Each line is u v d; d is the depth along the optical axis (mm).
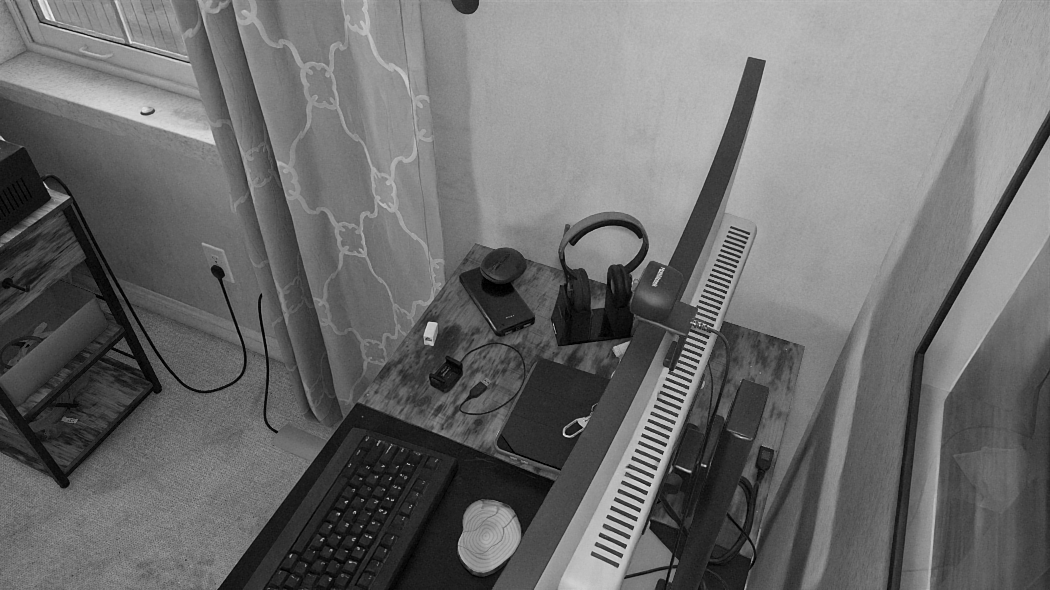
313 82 1327
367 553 985
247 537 1825
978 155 771
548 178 1376
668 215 1319
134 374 2094
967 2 930
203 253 2023
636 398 558
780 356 1257
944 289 730
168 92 1777
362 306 1703
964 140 866
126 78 1820
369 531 1006
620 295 1205
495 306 1303
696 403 1188
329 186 1480
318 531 1018
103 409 2011
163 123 1687
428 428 1149
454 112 1368
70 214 1684
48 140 1980
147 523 1847
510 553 1003
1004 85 756
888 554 627
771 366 1242
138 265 2211
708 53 1105
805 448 1419
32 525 1839
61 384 1800
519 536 1020
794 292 1314
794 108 1105
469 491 1077
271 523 1039
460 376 1212
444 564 1001
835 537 869
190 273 2118
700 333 669
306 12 1240
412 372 1224
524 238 1498
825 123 1100
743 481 1075
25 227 1593
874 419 864
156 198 1946
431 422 1157
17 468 1947
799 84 1079
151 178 1898
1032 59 679
